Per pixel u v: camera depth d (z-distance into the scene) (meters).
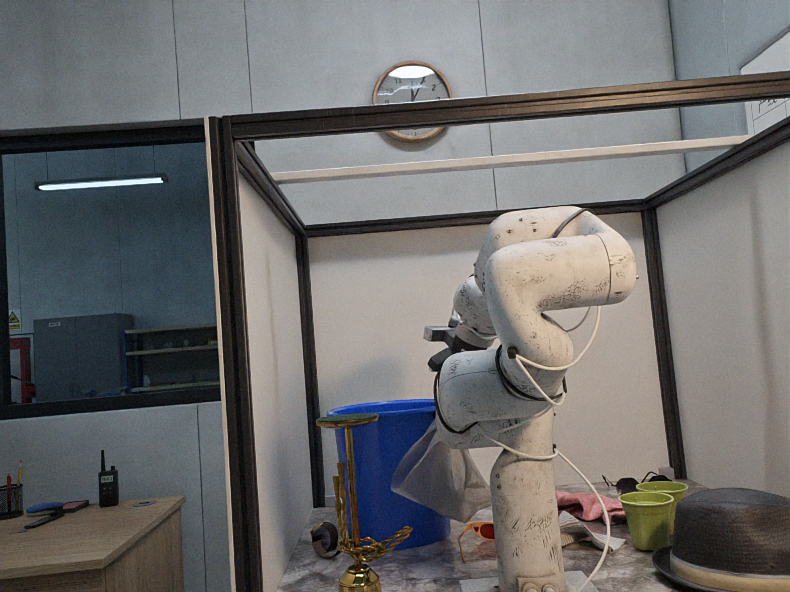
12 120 2.539
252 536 0.901
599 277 0.769
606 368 1.814
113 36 2.572
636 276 0.790
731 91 0.955
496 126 2.576
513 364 0.830
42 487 2.437
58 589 1.690
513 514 0.975
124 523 2.025
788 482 1.317
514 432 0.983
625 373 1.813
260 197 1.317
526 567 0.965
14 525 2.138
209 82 2.566
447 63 2.591
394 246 1.834
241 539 0.902
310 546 1.413
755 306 1.377
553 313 1.824
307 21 2.593
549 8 2.616
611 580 1.096
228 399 0.915
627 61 2.606
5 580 1.690
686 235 1.654
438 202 2.548
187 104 2.558
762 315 1.354
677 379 1.771
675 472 1.765
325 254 1.831
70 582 1.692
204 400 2.541
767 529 1.011
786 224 1.254
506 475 0.983
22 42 2.563
